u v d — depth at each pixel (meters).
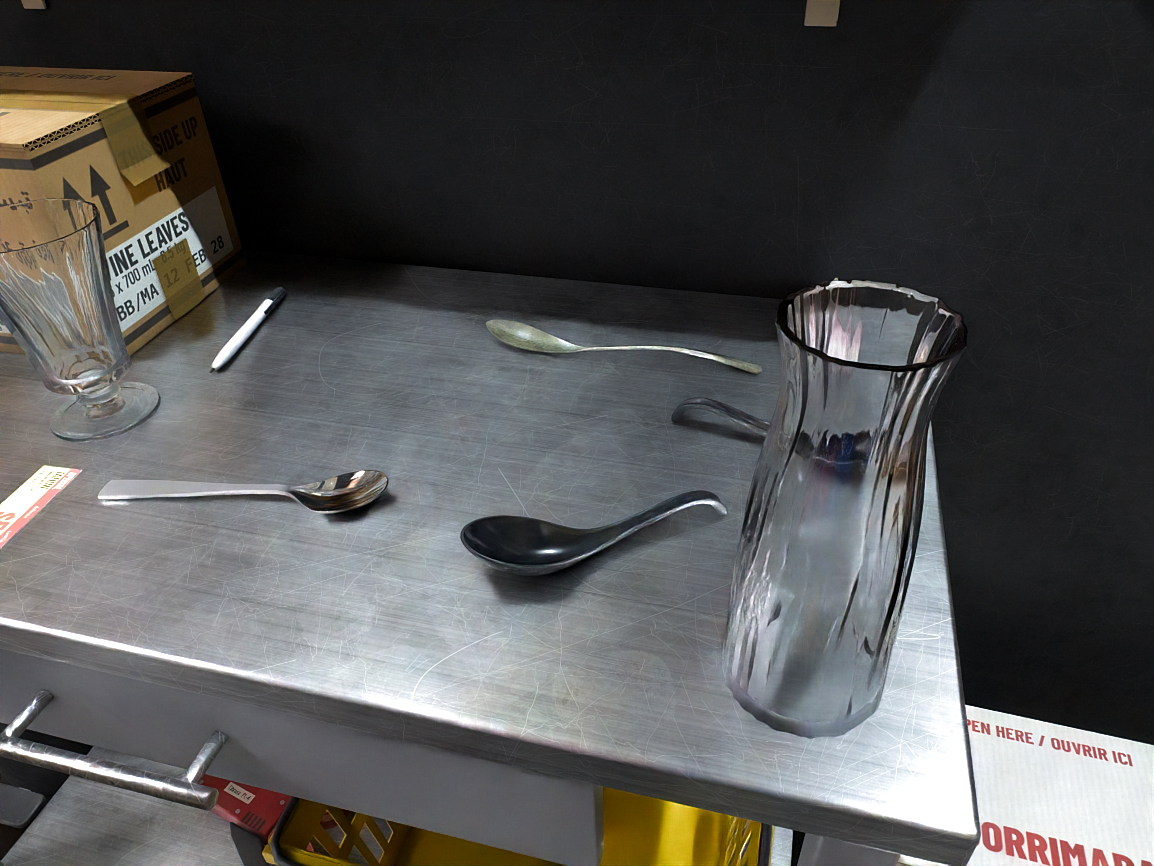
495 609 0.464
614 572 0.484
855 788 0.374
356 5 0.710
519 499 0.538
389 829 1.004
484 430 0.600
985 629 0.946
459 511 0.531
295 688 0.428
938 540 0.498
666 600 0.466
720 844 0.974
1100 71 0.602
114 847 0.996
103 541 0.518
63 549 0.513
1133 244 0.666
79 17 0.783
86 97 0.670
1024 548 0.866
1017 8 0.593
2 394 0.656
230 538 0.517
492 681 0.426
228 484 0.545
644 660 0.434
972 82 0.627
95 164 0.638
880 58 0.633
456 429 0.602
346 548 0.507
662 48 0.669
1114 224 0.660
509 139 0.746
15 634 0.471
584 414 0.612
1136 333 0.707
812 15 0.624
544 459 0.571
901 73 0.636
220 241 0.792
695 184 0.727
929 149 0.662
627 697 0.416
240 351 0.699
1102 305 0.700
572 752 0.396
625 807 1.014
